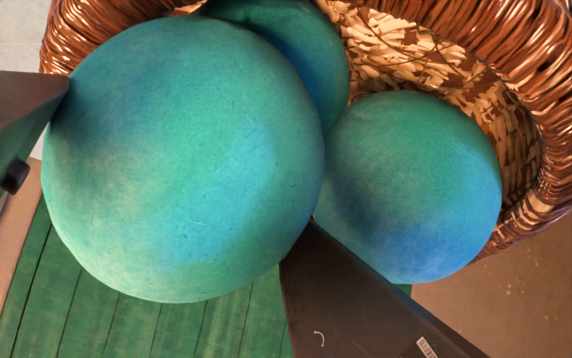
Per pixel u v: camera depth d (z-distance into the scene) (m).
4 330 0.960
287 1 0.163
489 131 0.225
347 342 0.109
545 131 0.122
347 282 0.115
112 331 1.056
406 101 0.164
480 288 1.471
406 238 0.153
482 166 0.155
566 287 1.620
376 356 0.102
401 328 0.100
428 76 0.219
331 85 0.164
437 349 0.092
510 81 0.110
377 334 0.104
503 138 0.215
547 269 1.613
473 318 1.418
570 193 0.147
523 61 0.104
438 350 0.092
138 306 1.101
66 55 0.132
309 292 0.123
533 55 0.102
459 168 0.151
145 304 1.108
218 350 1.127
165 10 0.112
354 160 0.158
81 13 0.116
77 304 1.050
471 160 0.153
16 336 0.980
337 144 0.165
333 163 0.165
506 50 0.102
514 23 0.097
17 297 1.001
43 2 0.231
